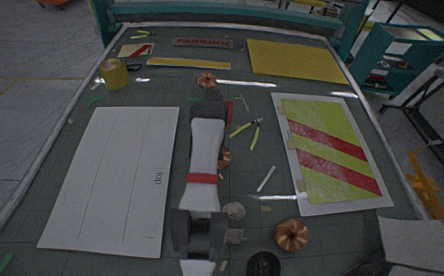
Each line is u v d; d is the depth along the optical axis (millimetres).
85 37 2977
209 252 345
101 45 2824
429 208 1336
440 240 556
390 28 1963
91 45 2825
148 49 1144
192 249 341
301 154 772
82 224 569
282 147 805
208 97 491
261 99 953
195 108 410
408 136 2133
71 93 2179
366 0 1048
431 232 577
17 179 1532
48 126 1882
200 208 311
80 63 2537
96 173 672
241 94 946
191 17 1205
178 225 299
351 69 2477
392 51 3458
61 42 2870
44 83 2270
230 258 568
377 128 898
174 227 302
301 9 4259
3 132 1803
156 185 667
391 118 2291
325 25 1197
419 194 1694
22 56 2593
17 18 3267
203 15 1195
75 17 3440
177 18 1209
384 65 2130
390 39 1815
